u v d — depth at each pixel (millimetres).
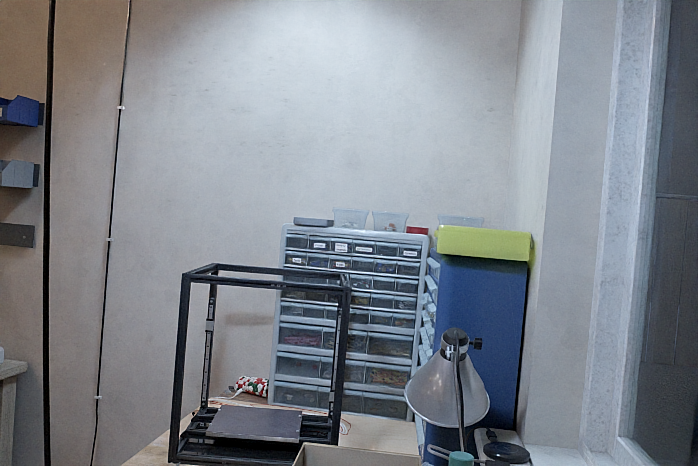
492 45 1667
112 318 1800
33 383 1832
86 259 1810
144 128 1787
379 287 1620
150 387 1787
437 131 1685
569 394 1059
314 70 1726
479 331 1163
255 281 1142
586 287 1056
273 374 1574
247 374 1751
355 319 1603
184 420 1384
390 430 1441
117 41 1797
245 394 1674
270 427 1261
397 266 1537
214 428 1225
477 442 1072
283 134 1737
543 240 1064
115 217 1799
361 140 1711
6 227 1829
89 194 1808
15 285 1838
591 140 1054
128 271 1794
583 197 1056
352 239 1706
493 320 1161
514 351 1159
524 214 1301
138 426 1792
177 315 1776
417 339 1523
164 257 1780
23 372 1836
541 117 1187
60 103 1819
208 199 1764
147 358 1788
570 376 1059
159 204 1782
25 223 1834
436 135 1686
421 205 1691
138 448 1792
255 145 1747
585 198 1056
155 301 1784
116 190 1798
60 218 1820
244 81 1751
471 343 1000
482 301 1162
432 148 1687
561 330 1061
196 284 1769
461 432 946
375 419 1515
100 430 1806
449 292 1165
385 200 1703
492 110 1667
